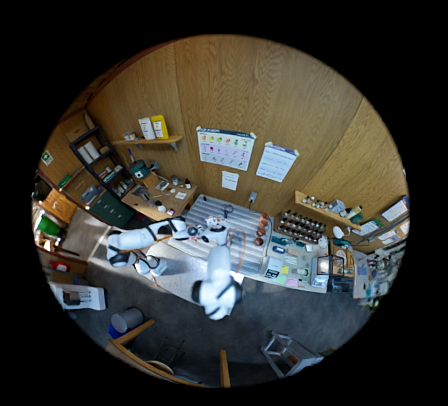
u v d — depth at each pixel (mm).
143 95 409
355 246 857
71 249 1224
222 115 487
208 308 318
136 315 820
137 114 565
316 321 822
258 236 973
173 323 940
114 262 332
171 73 275
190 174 1066
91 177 1073
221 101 412
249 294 1243
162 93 402
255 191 934
